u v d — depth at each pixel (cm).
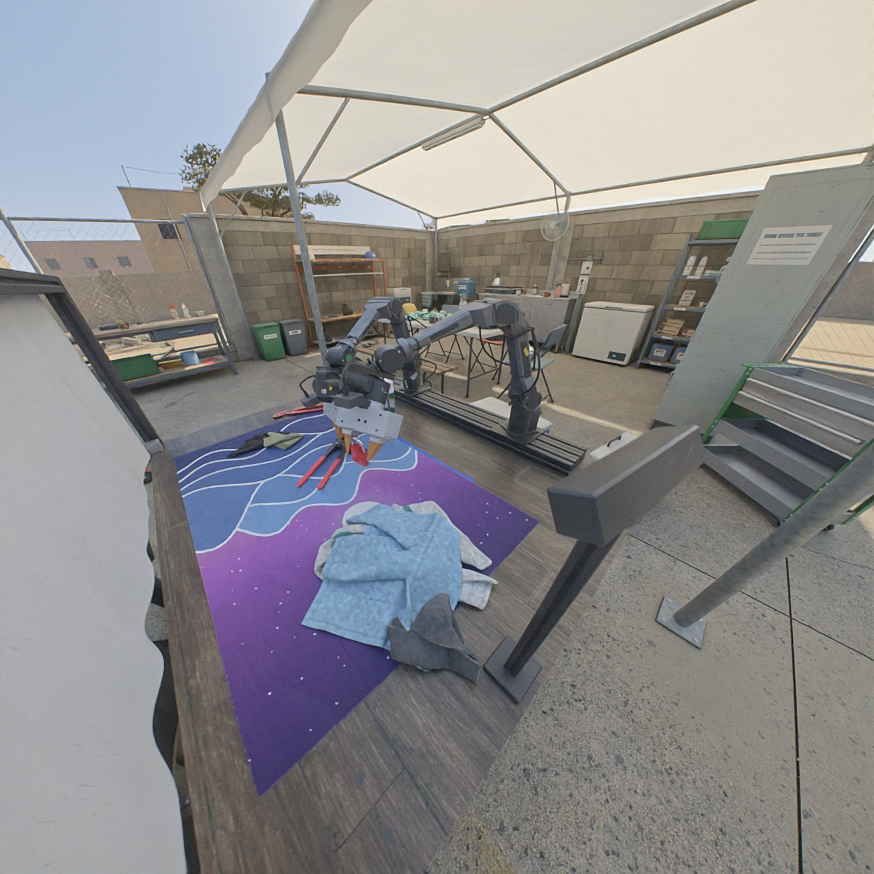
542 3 117.3
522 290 489.0
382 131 258.2
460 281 552.7
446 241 592.3
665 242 346.5
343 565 48.7
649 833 61.0
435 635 37.4
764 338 163.2
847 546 126.8
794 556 124.1
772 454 140.2
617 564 126.7
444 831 25.1
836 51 150.1
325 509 65.0
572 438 225.0
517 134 282.8
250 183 350.3
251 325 433.5
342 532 53.5
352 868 23.3
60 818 17.2
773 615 102.5
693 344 190.6
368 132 252.3
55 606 26.4
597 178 343.0
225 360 391.1
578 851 59.5
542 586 47.5
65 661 25.4
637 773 69.9
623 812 64.2
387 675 36.9
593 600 112.9
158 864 21.2
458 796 27.1
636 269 381.3
